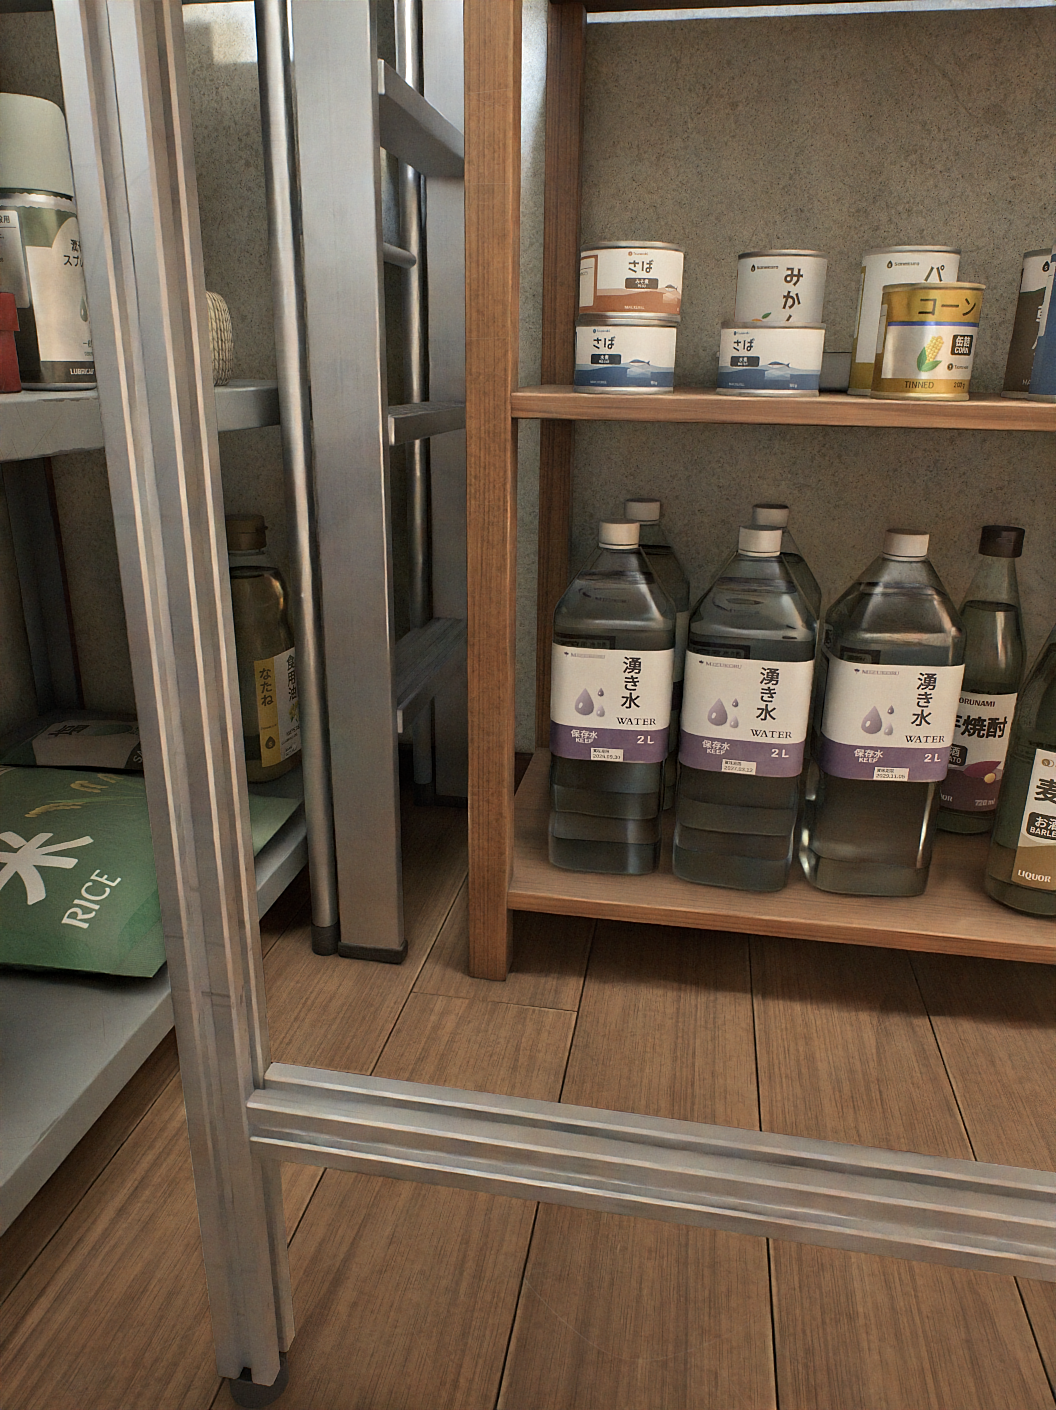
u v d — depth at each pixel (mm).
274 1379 561
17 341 669
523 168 1125
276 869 949
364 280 788
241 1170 509
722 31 1050
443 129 923
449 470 1196
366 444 830
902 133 1052
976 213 1064
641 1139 482
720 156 1088
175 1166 738
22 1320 617
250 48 1133
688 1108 804
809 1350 606
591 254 789
